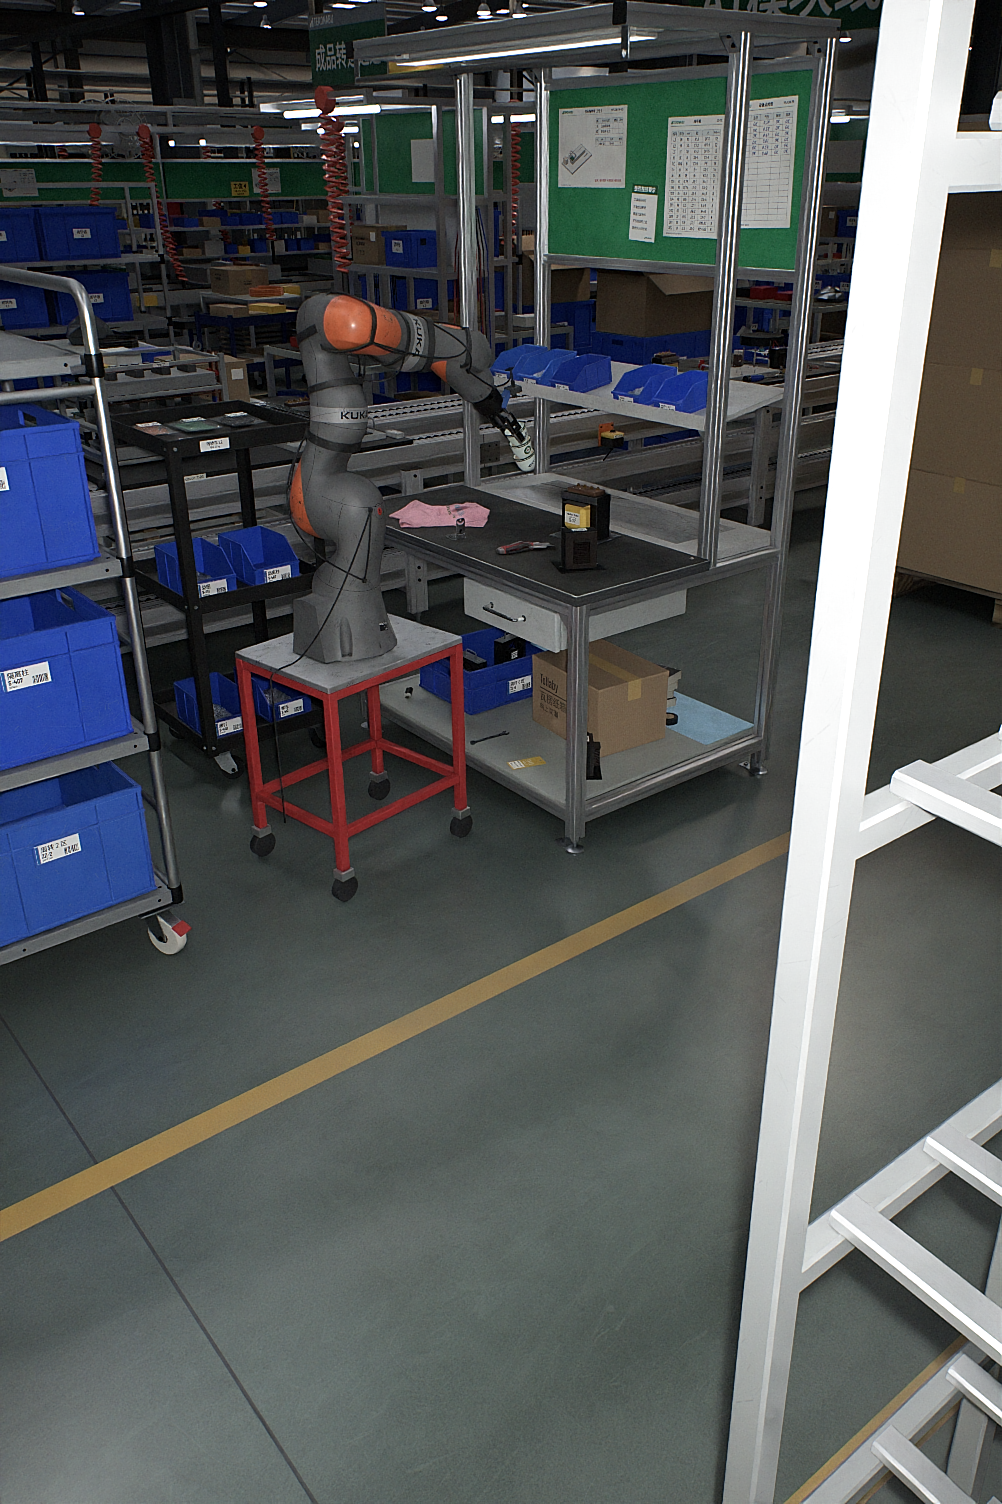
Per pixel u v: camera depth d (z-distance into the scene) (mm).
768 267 3211
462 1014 2690
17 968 2863
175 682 3819
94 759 2599
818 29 2868
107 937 2974
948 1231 2139
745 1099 2440
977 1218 2165
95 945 2944
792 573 5572
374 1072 2521
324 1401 1856
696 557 3254
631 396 3302
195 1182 2254
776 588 3471
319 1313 1996
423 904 3093
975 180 570
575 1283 2044
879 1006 2705
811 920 714
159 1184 2251
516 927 2996
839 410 601
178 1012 2707
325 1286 2043
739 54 2740
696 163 3302
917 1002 2718
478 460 3974
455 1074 2513
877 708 4183
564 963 2859
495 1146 2328
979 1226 2149
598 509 3360
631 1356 1920
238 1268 2079
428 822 3481
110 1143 2347
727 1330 1961
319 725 3859
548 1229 2147
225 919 3040
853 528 614
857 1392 1863
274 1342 1948
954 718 4102
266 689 4001
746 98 2787
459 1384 1878
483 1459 1771
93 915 2739
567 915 3042
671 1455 1775
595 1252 2101
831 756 667
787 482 3340
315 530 2928
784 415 3281
